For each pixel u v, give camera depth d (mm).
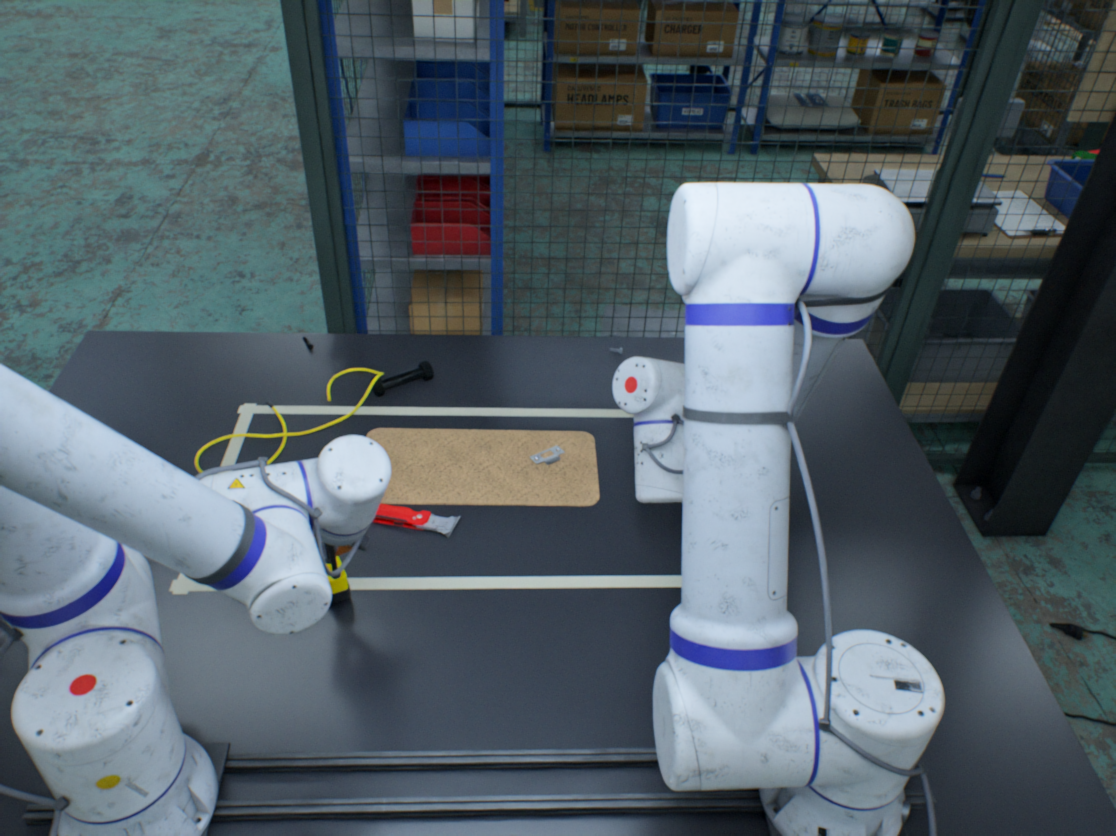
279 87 6013
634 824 1283
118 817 1118
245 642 1497
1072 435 2752
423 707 1415
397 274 3228
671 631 1147
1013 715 1446
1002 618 1598
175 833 1179
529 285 4169
